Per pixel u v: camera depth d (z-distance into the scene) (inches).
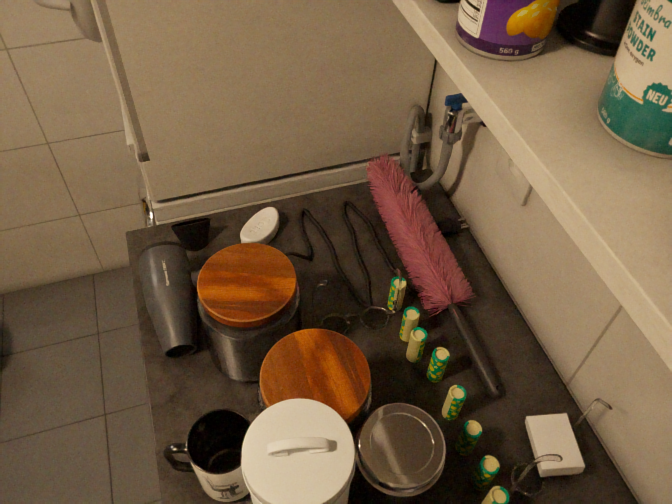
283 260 33.90
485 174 40.89
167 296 36.77
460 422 35.15
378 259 42.85
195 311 37.73
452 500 32.31
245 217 45.13
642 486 32.00
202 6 35.47
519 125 18.78
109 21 34.44
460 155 43.86
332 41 39.98
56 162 69.84
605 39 21.38
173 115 40.44
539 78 20.43
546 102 19.58
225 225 44.56
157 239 43.53
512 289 40.85
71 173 71.61
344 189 47.30
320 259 42.72
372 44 41.13
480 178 41.70
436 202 46.64
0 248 76.78
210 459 32.99
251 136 43.82
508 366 37.60
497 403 35.98
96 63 62.42
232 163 45.17
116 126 68.74
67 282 84.47
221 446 33.32
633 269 15.19
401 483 26.90
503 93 19.83
